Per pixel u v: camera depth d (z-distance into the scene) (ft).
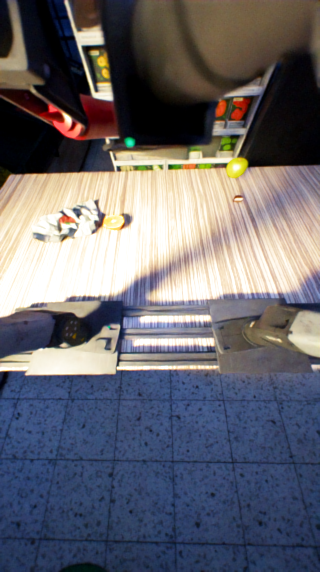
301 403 3.052
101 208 2.022
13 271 1.637
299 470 2.659
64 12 17.843
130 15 0.272
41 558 2.330
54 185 2.257
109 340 1.178
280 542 2.339
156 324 1.364
